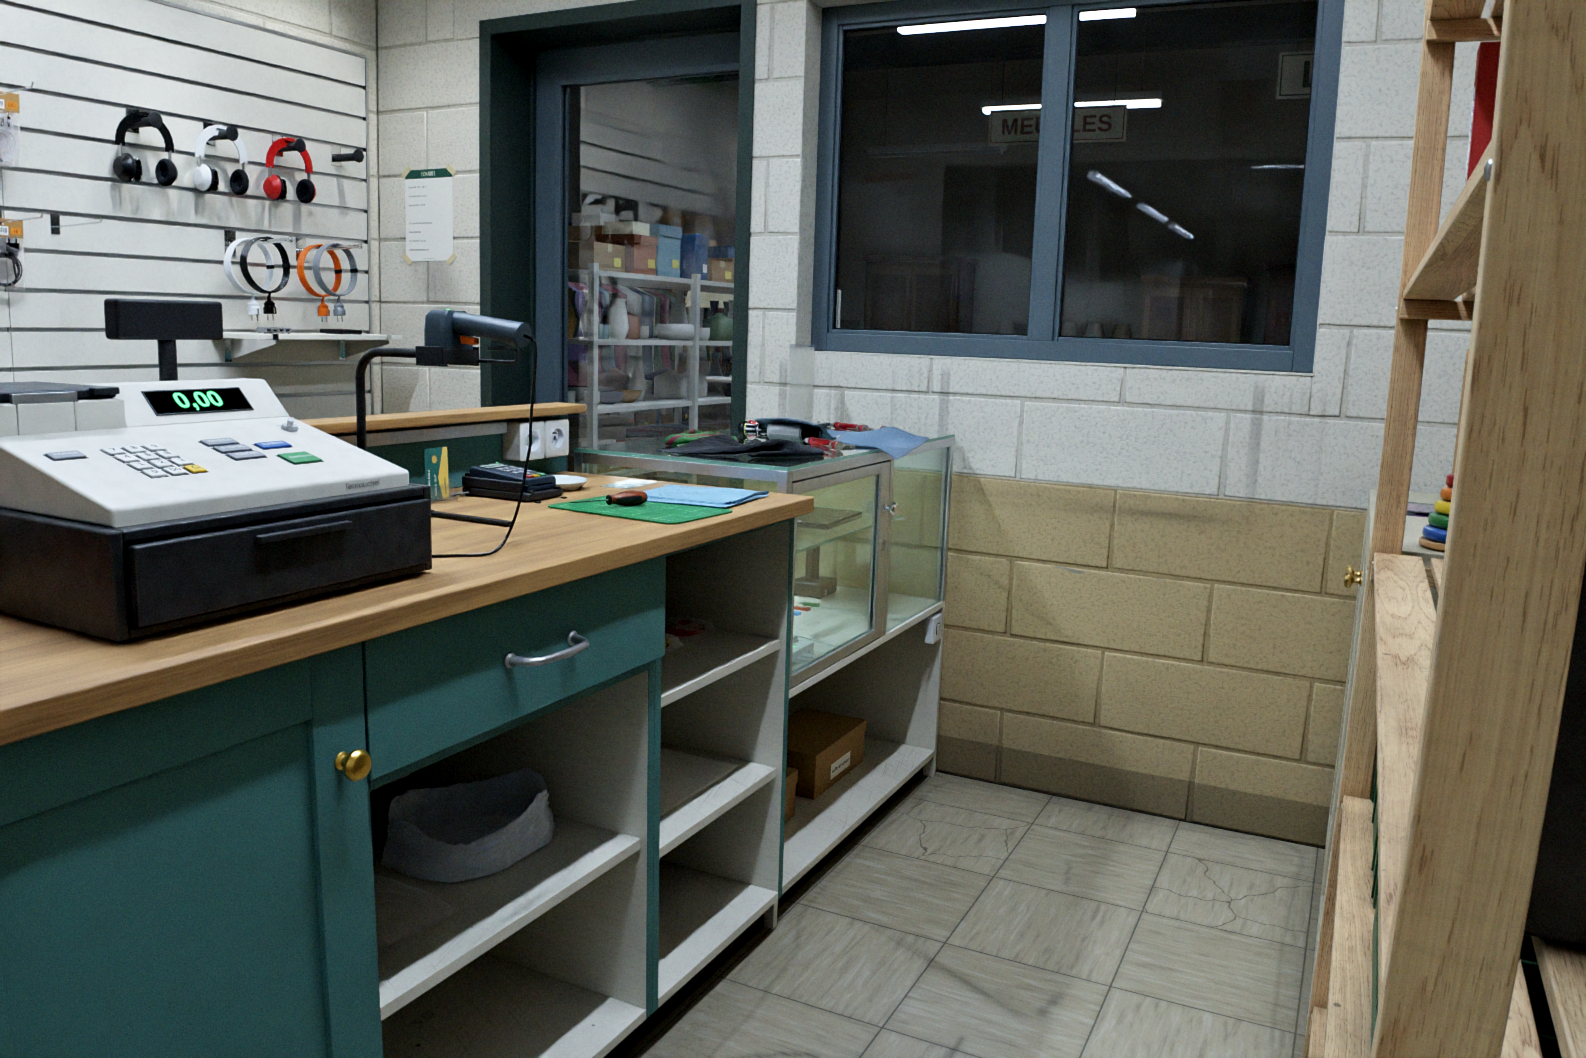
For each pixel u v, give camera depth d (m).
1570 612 0.403
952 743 3.190
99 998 0.991
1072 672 3.008
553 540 1.636
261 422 1.399
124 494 1.080
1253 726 2.817
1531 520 0.405
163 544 1.057
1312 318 2.715
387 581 1.346
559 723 1.873
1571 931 0.577
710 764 2.259
